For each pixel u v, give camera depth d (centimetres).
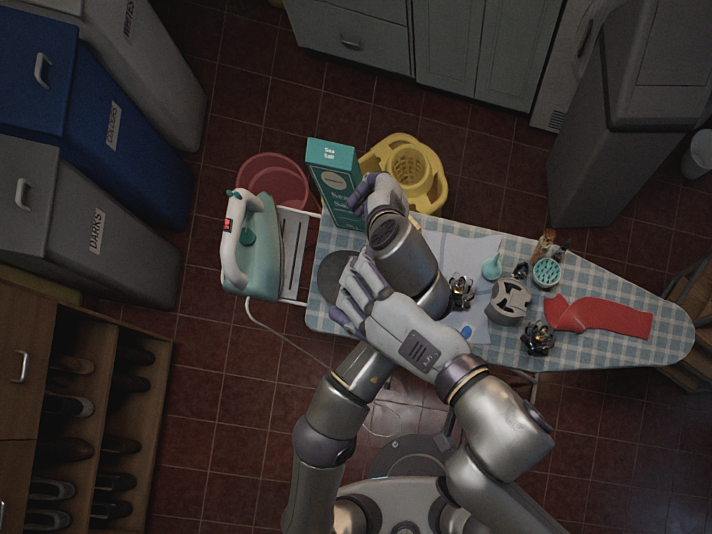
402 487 95.6
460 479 34.0
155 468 163.0
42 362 105.8
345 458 52.3
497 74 154.7
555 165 167.2
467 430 34.4
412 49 151.8
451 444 41.5
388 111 170.9
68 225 112.0
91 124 114.0
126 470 154.8
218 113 162.3
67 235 112.2
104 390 131.1
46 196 105.3
